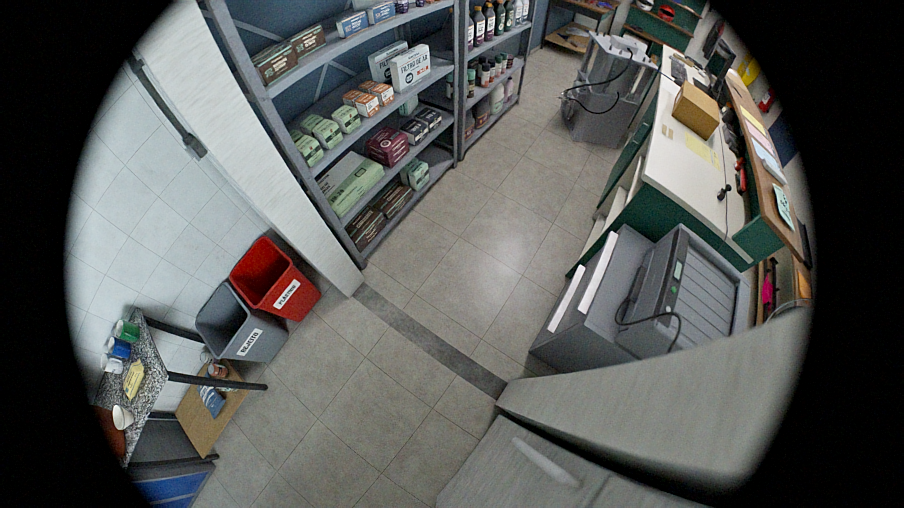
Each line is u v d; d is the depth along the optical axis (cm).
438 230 174.0
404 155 140.1
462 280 159.9
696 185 75.6
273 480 112.6
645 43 263.7
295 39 60.1
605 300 82.1
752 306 139.4
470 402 132.3
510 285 157.6
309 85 103.6
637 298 75.0
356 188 124.4
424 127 139.0
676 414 22.1
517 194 184.1
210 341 106.6
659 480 35.3
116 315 66.4
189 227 89.2
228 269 119.3
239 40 42.6
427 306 154.3
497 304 153.3
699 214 71.1
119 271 63.8
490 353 142.4
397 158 136.3
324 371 140.2
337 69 109.9
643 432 25.7
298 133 90.1
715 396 17.8
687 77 115.3
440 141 194.2
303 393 134.9
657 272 69.9
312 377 138.8
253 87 54.5
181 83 35.0
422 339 146.8
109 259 58.0
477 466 93.2
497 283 158.4
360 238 148.0
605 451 38.5
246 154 61.0
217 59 38.8
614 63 141.4
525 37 253.3
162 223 76.4
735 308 56.9
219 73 41.5
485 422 127.6
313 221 99.8
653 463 23.1
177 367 107.9
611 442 30.6
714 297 60.5
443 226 175.1
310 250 107.0
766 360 13.1
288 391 135.2
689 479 19.6
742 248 63.9
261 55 56.9
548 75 255.7
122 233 60.7
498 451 85.4
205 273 107.0
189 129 52.0
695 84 112.9
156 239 76.4
